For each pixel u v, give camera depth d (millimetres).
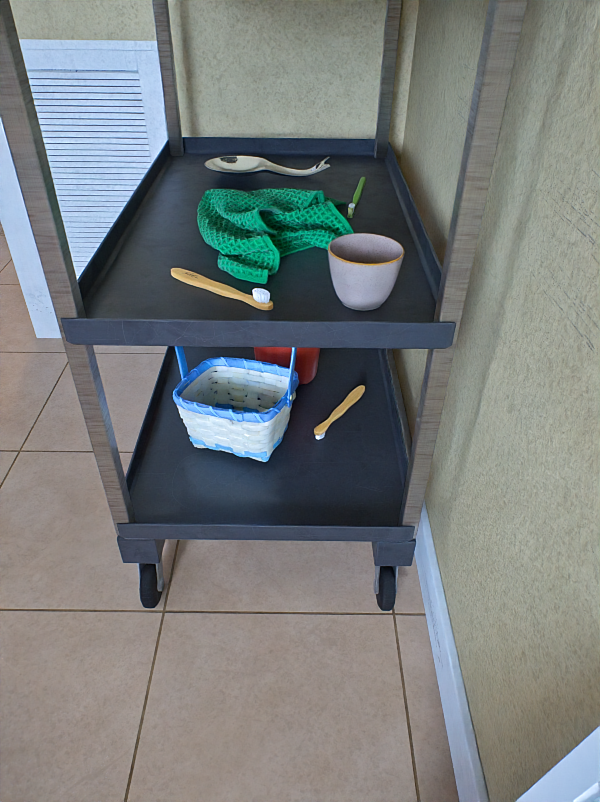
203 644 925
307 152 1230
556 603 515
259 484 961
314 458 1010
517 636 604
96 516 1125
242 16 1164
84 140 1302
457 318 645
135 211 959
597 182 452
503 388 653
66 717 838
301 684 877
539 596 551
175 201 1011
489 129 526
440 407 722
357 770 788
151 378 1472
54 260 606
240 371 1052
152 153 1316
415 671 894
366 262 753
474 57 776
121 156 1353
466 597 786
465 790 732
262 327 649
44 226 584
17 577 1018
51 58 1203
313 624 953
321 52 1201
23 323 1671
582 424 472
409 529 858
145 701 856
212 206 964
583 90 476
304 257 842
